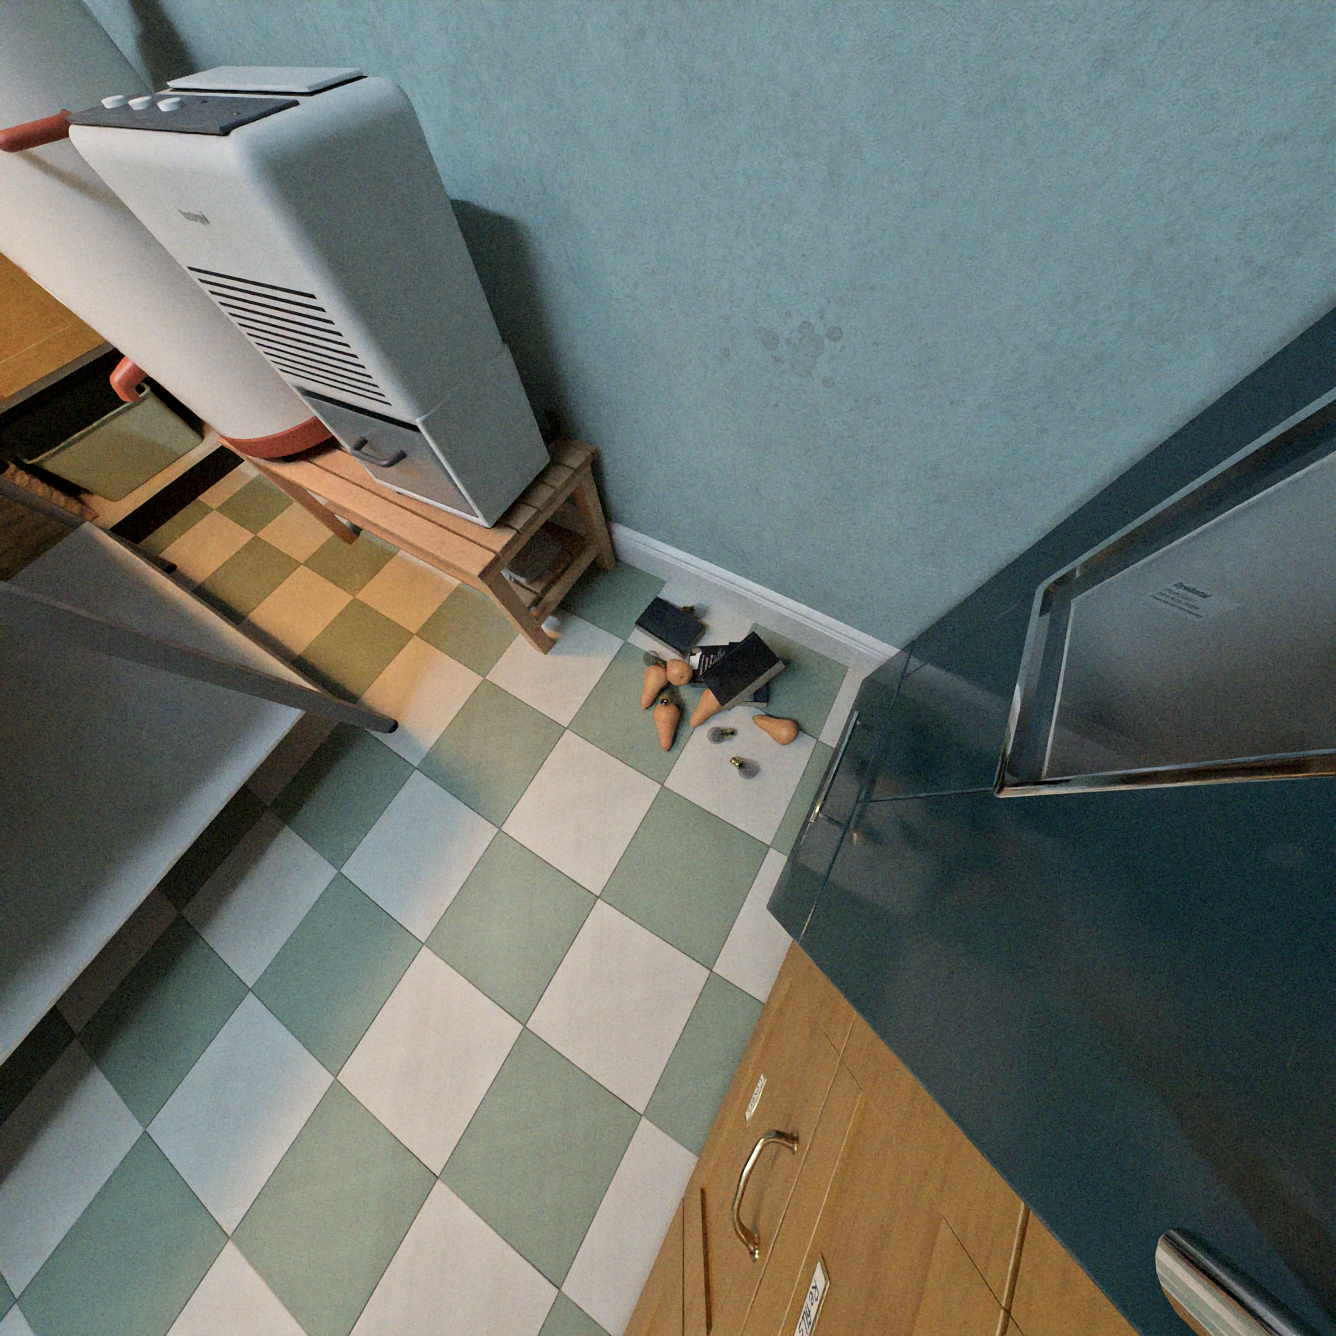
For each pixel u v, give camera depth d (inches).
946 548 23.79
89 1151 26.17
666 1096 27.50
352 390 19.35
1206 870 6.57
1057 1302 6.87
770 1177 16.38
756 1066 23.45
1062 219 11.35
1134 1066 6.16
